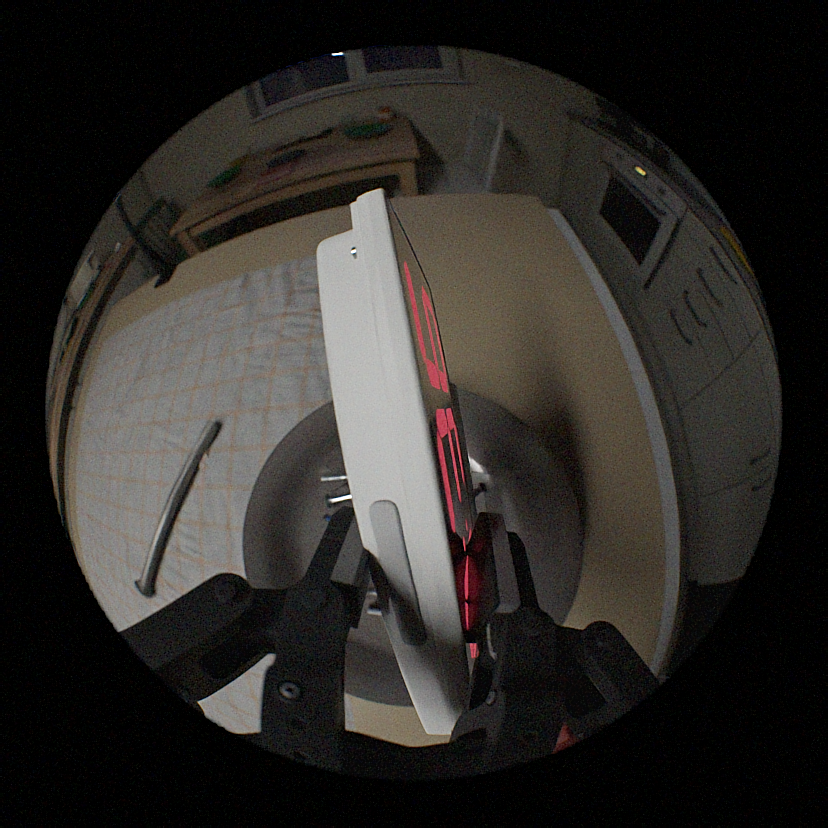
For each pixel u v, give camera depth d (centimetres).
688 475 94.8
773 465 30.8
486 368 36.4
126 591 26.9
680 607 75.2
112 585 26.6
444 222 48.3
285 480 27.5
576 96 70.6
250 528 24.4
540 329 38.0
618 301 137.8
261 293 45.5
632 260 105.1
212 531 31.3
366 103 98.1
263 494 25.9
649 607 22.9
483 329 38.6
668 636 20.1
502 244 45.0
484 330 38.5
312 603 5.0
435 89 90.4
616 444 31.3
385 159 80.5
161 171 87.2
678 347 91.6
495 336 38.0
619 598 24.5
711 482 73.2
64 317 52.1
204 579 28.9
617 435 31.7
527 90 81.0
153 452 36.4
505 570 6.9
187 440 36.5
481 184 114.3
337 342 7.0
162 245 138.2
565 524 23.0
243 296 46.0
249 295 45.8
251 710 20.5
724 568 50.7
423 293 10.4
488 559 7.2
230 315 44.6
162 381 41.4
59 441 38.3
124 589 27.0
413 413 6.1
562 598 20.1
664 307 95.5
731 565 46.0
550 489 24.6
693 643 43.6
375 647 23.5
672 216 64.8
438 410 8.3
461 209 49.9
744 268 33.5
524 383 35.3
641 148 68.5
